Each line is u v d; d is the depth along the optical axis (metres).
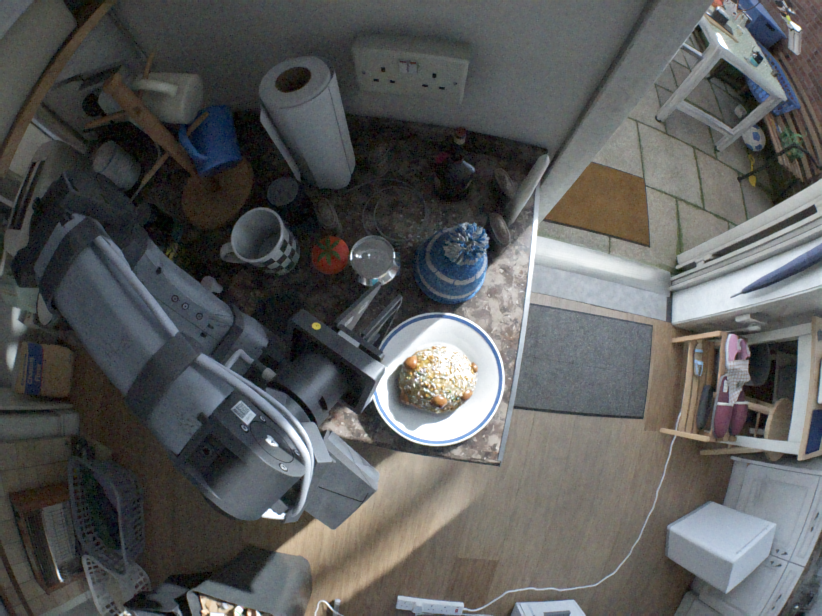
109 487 1.161
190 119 0.401
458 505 1.345
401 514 1.338
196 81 0.371
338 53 0.414
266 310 0.539
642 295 1.485
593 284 1.491
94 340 0.165
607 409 1.396
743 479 1.178
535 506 1.340
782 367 1.223
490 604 1.258
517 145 0.549
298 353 0.378
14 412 0.898
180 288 0.298
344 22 0.355
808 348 0.750
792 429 0.749
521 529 1.323
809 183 1.194
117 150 0.502
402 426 0.507
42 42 0.134
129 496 1.181
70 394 1.388
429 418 0.517
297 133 0.418
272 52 0.413
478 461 0.516
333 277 0.558
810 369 0.705
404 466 1.372
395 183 0.584
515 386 0.531
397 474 1.367
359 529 1.326
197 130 0.430
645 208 1.547
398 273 0.460
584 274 1.497
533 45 0.345
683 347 1.445
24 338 1.154
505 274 0.560
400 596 1.266
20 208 0.393
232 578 0.973
